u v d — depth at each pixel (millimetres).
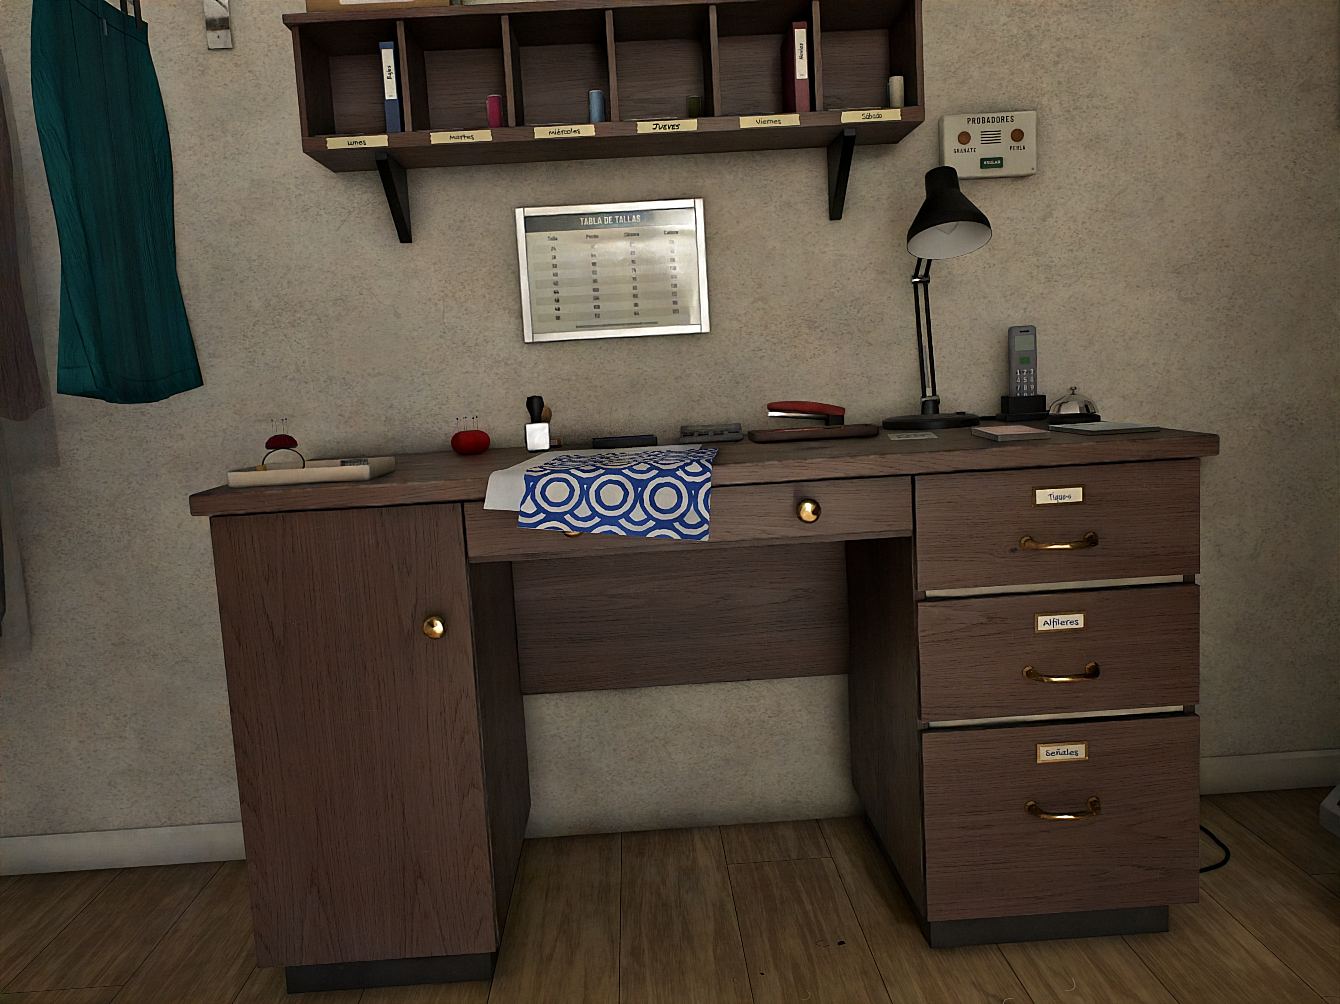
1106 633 1632
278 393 2120
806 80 1900
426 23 1883
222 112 2055
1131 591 1626
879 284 2133
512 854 1894
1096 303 2151
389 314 2109
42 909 2050
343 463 1691
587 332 2110
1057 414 1912
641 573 2134
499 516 1582
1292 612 2238
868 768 2054
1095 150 2116
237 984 1755
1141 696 1646
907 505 1600
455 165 2070
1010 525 1608
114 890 2112
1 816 2202
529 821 2239
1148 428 1675
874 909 1878
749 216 2109
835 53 2071
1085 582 1641
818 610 2155
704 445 1912
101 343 1632
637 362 2136
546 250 2098
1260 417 2188
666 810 2245
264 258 2089
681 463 1561
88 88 1700
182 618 2166
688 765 2235
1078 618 1625
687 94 2071
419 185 2083
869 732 2024
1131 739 1653
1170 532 1617
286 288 2097
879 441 1787
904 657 1714
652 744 2228
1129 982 1623
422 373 2125
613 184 2094
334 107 2053
